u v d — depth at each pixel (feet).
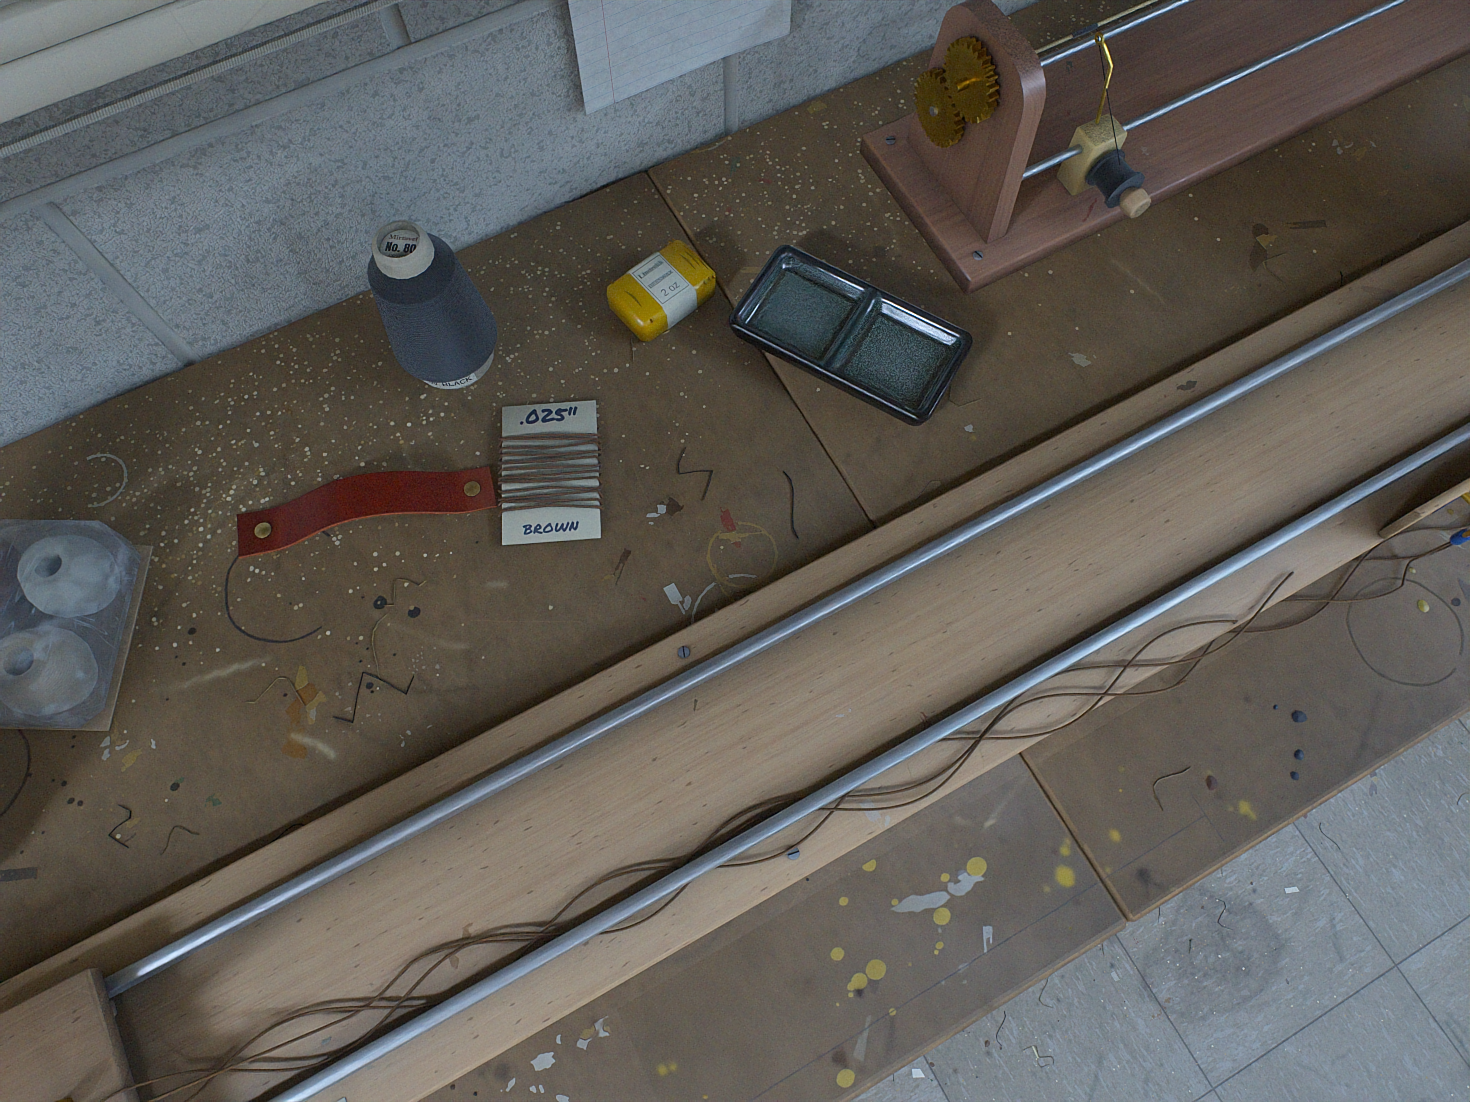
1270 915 4.401
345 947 1.659
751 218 2.268
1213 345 2.151
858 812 1.736
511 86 1.956
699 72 2.169
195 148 1.738
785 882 1.696
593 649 1.913
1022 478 1.961
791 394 2.116
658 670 1.825
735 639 1.845
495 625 1.930
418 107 1.891
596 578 1.964
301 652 1.911
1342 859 4.484
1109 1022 4.250
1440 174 2.313
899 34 2.383
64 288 1.845
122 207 1.764
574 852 1.713
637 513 2.012
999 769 1.834
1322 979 4.310
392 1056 1.602
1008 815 1.805
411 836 1.707
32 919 1.742
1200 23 2.397
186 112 1.674
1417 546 1.988
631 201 2.284
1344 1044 4.221
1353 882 4.450
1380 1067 4.191
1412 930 4.380
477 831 1.725
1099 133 2.084
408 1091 1.584
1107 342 2.154
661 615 1.937
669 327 2.147
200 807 1.809
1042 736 1.786
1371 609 1.942
